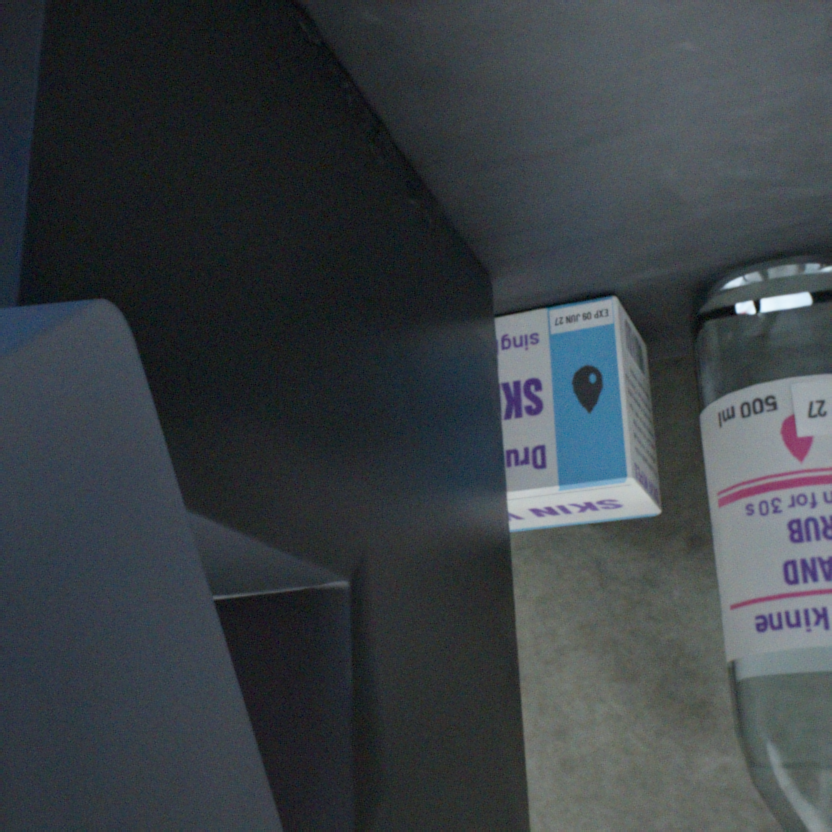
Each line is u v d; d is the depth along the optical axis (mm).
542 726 435
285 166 215
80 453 68
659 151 288
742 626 319
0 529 59
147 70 172
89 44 158
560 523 390
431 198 303
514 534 464
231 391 181
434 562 260
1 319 70
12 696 59
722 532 332
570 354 363
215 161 189
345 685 207
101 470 71
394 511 241
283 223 210
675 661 423
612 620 437
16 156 142
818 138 283
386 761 216
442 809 240
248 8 211
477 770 265
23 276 136
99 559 70
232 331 184
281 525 190
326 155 236
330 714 206
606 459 348
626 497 360
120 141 162
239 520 177
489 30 243
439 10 237
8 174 142
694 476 441
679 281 357
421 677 240
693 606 426
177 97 180
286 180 215
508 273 350
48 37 149
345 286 235
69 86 152
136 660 74
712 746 408
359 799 202
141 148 167
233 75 200
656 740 417
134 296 159
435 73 257
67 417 67
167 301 167
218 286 182
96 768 67
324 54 244
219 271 184
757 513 320
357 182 251
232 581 210
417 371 270
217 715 87
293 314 208
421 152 287
